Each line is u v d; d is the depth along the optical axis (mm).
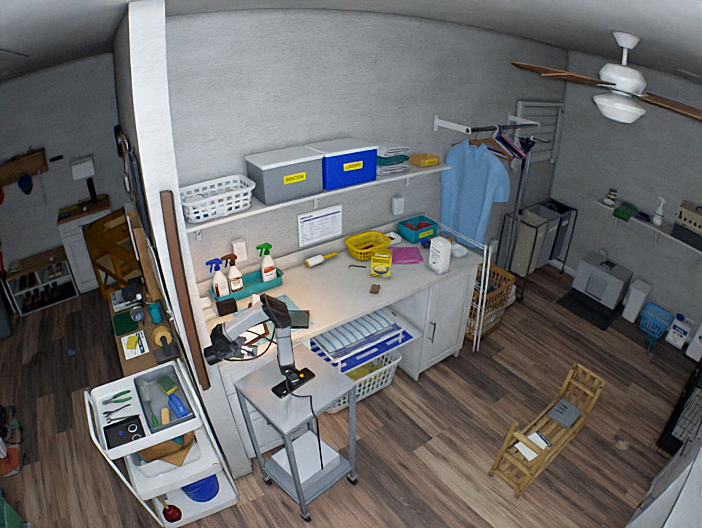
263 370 1756
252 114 1959
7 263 3242
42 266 3254
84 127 3325
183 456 1609
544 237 3743
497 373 2972
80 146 3380
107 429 1429
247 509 1958
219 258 2203
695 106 2477
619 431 2347
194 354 1566
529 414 2593
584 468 2130
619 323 3448
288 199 2017
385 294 2279
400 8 1808
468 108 2872
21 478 1744
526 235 3595
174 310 1485
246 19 1693
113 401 1568
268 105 1989
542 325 3472
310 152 2054
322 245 2585
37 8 595
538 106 3403
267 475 2084
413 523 1923
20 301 3320
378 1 1549
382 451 2379
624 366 2928
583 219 3912
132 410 1556
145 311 2174
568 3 936
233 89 1835
